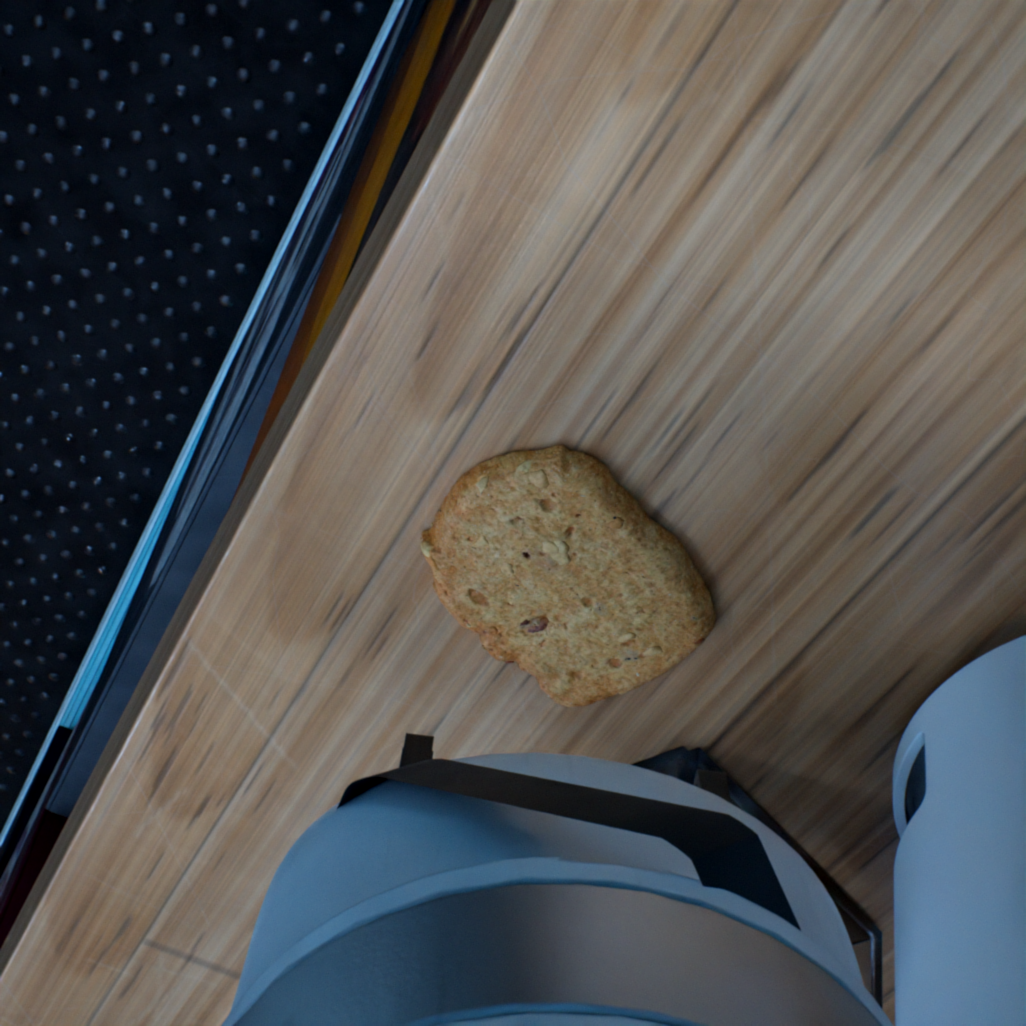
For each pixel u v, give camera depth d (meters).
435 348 0.304
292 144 1.391
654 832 0.174
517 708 0.367
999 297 0.280
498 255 0.288
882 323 0.287
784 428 0.305
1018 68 0.253
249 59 1.344
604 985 0.150
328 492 0.331
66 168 1.438
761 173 0.271
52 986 0.474
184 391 1.587
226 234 1.461
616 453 0.314
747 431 0.306
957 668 0.340
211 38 1.336
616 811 0.183
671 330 0.294
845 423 0.302
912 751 0.339
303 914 0.195
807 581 0.329
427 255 0.290
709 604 0.334
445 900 0.165
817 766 0.366
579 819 0.182
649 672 0.344
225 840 0.415
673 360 0.298
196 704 0.381
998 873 0.291
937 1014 0.288
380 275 0.294
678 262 0.284
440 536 0.329
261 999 0.169
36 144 1.425
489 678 0.361
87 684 1.751
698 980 0.154
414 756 0.243
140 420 1.621
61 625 1.839
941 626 0.333
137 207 1.455
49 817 1.104
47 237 1.489
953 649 0.336
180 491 1.220
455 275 0.292
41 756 1.999
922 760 0.345
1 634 1.863
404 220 0.286
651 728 0.365
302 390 0.337
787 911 0.173
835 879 0.392
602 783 0.210
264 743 0.387
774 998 0.156
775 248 0.280
